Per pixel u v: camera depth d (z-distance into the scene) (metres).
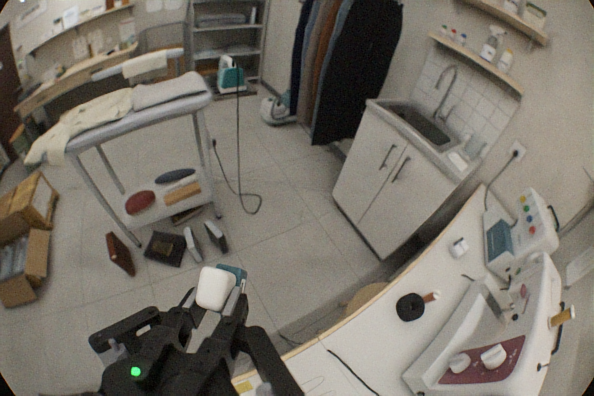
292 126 2.225
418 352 0.355
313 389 0.296
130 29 1.510
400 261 1.365
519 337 0.150
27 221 0.664
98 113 0.588
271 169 1.750
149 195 1.034
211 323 0.934
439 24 0.745
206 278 0.131
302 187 1.675
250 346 0.095
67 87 1.072
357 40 0.867
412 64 1.031
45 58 0.821
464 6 0.555
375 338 0.381
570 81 0.243
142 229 1.190
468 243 0.596
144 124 0.659
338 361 0.342
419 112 1.024
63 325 0.551
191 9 1.560
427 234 1.355
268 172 1.722
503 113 0.661
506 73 0.560
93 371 0.476
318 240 1.392
